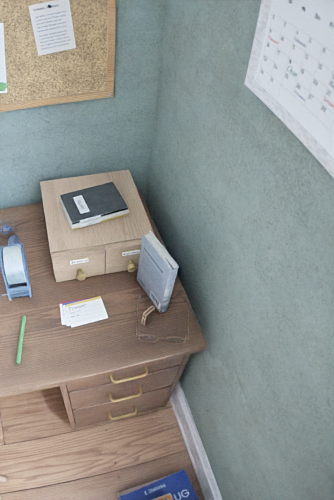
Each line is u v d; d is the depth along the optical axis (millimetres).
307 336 669
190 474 1418
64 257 1088
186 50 947
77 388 1125
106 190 1209
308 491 684
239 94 759
